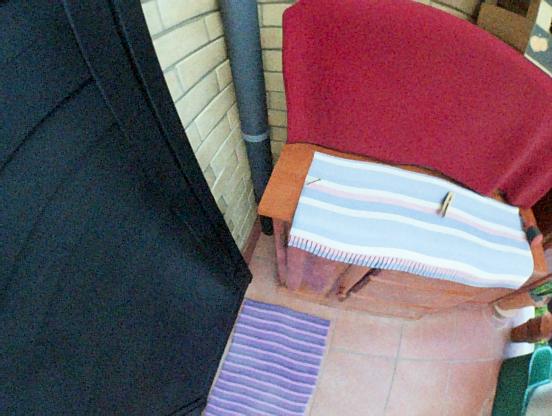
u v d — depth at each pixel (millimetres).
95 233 216
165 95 266
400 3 176
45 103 114
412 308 636
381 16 193
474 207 327
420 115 289
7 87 69
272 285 990
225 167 621
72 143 161
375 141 365
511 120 204
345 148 404
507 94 180
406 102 281
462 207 331
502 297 551
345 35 235
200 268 515
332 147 415
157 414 354
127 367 276
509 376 454
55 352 142
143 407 308
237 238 851
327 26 233
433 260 294
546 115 149
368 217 331
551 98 125
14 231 108
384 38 217
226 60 472
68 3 82
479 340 690
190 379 528
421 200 346
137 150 252
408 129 318
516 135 211
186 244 433
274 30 440
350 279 537
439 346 732
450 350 707
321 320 875
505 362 547
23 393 72
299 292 816
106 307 237
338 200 356
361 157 413
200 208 449
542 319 481
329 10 211
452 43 177
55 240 159
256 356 805
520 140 209
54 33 89
